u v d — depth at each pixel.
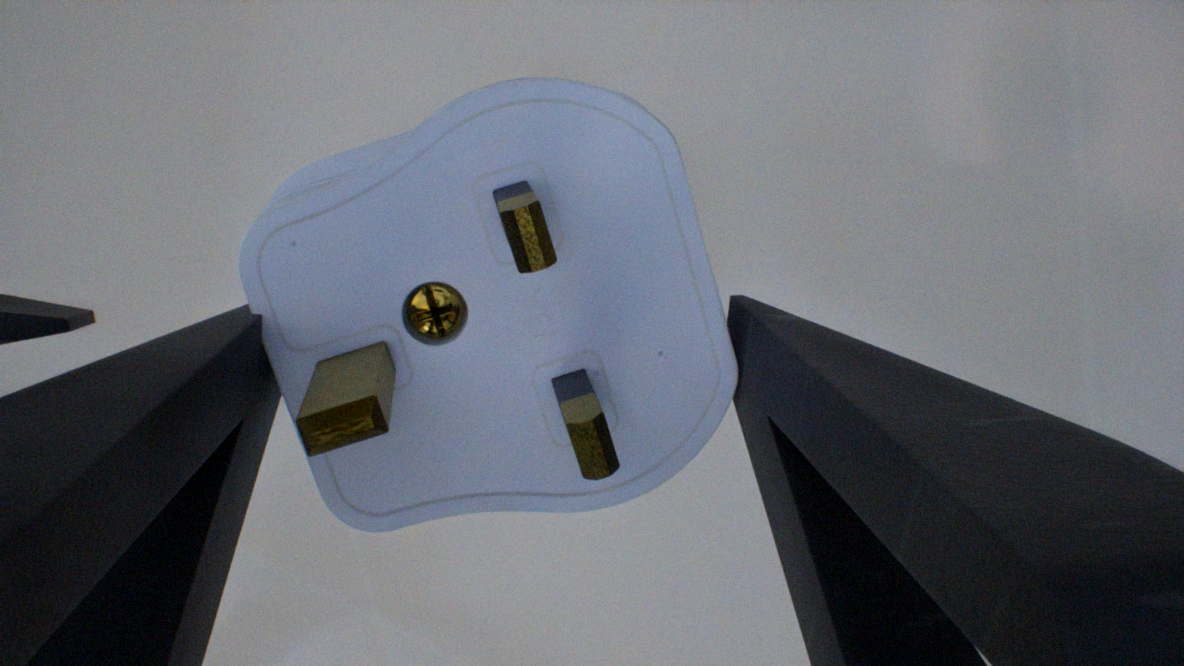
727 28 0.281
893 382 0.112
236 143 0.331
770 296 0.289
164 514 0.120
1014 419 0.102
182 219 0.341
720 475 0.301
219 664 0.365
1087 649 0.073
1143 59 0.253
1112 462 0.092
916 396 0.108
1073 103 0.259
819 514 0.124
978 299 0.273
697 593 0.308
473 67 0.304
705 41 0.284
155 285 0.348
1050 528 0.082
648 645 0.315
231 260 0.338
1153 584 0.075
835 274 0.283
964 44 0.265
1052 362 0.270
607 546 0.314
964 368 0.277
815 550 0.121
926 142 0.271
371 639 0.344
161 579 0.114
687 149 0.290
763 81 0.281
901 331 0.280
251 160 0.330
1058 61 0.259
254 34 0.323
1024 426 0.101
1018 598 0.078
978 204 0.270
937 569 0.091
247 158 0.330
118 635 0.110
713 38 0.283
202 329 0.126
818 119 0.278
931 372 0.115
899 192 0.275
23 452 0.091
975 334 0.275
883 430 0.100
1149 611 0.074
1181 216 0.256
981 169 0.268
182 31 0.331
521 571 0.324
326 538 0.343
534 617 0.325
